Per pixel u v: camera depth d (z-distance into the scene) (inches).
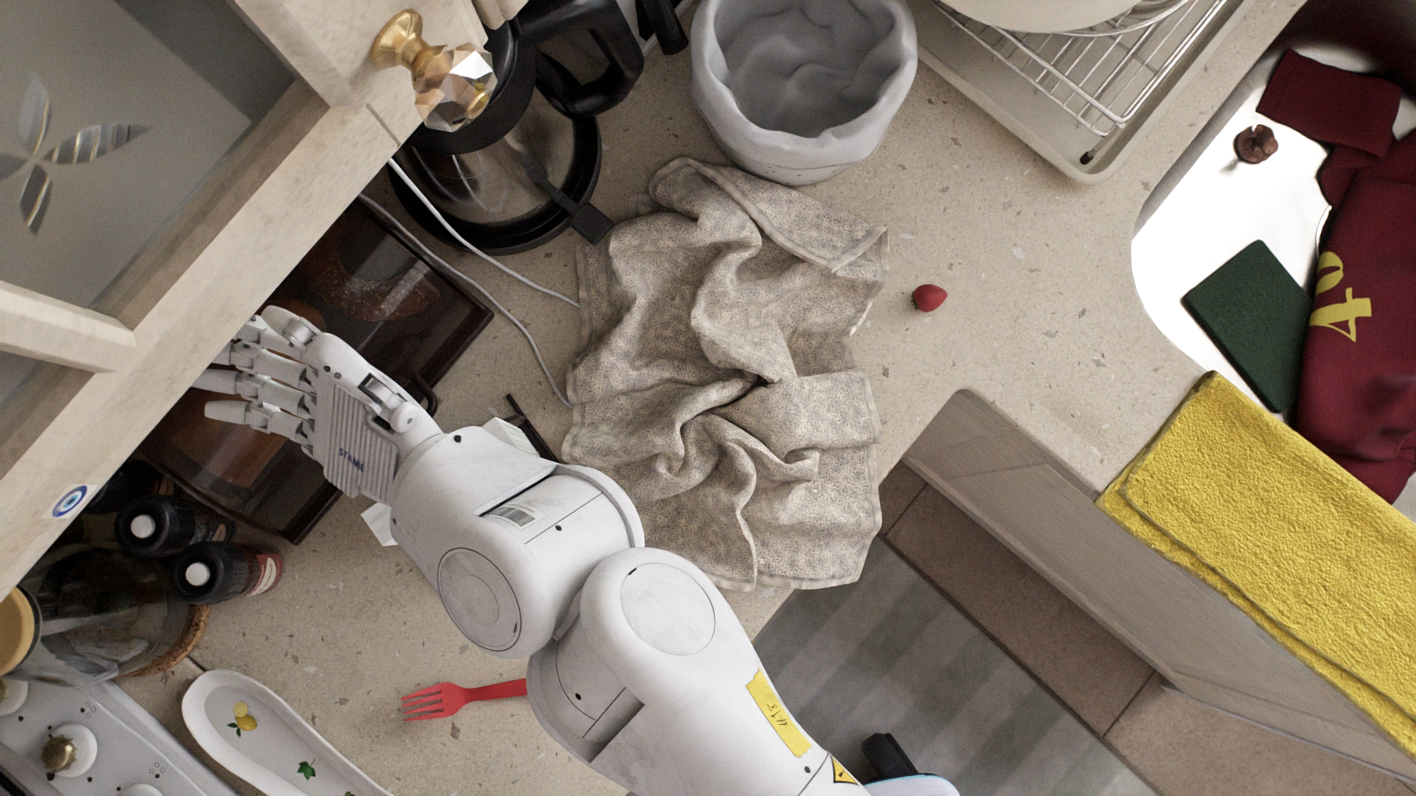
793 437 39.27
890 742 69.78
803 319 41.19
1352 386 46.91
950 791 62.46
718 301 39.45
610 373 39.83
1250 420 40.75
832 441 39.95
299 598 40.46
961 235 41.68
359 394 25.63
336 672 40.24
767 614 40.46
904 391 41.17
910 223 41.72
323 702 40.15
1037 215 41.76
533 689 25.47
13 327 13.42
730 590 40.53
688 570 25.20
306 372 28.25
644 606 24.04
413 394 40.48
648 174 41.85
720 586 39.65
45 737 39.48
